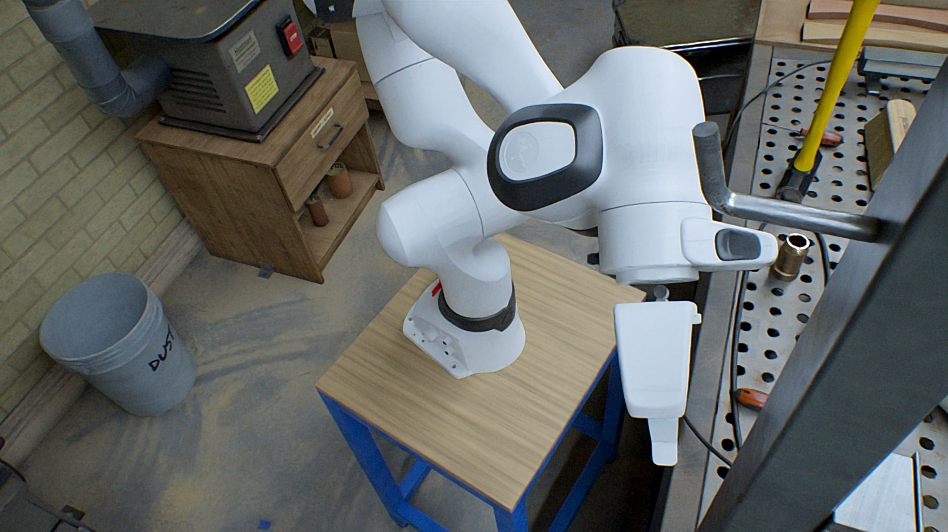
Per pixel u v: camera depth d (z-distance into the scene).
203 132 1.901
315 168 1.992
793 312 0.976
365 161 2.403
